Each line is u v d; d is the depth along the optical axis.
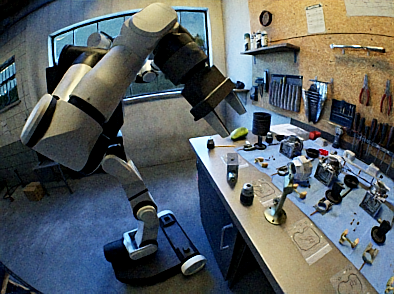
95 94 0.164
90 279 0.776
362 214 0.291
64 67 0.271
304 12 0.640
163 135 2.286
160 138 2.292
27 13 0.754
